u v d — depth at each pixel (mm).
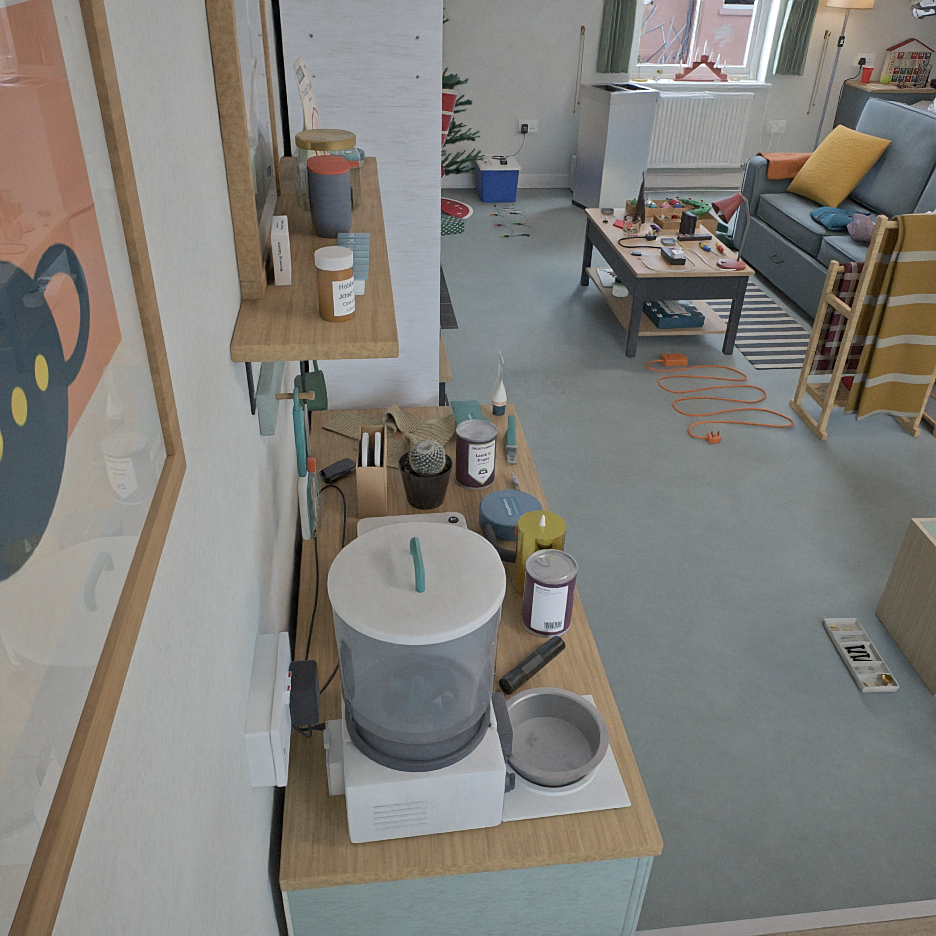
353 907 1003
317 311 932
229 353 854
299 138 1195
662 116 6286
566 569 1250
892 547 2839
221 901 695
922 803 2008
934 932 1750
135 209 424
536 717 1132
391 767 942
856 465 3268
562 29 5970
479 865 978
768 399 3705
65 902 358
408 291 1758
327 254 878
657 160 6457
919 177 4268
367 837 974
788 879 1839
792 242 4630
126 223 418
